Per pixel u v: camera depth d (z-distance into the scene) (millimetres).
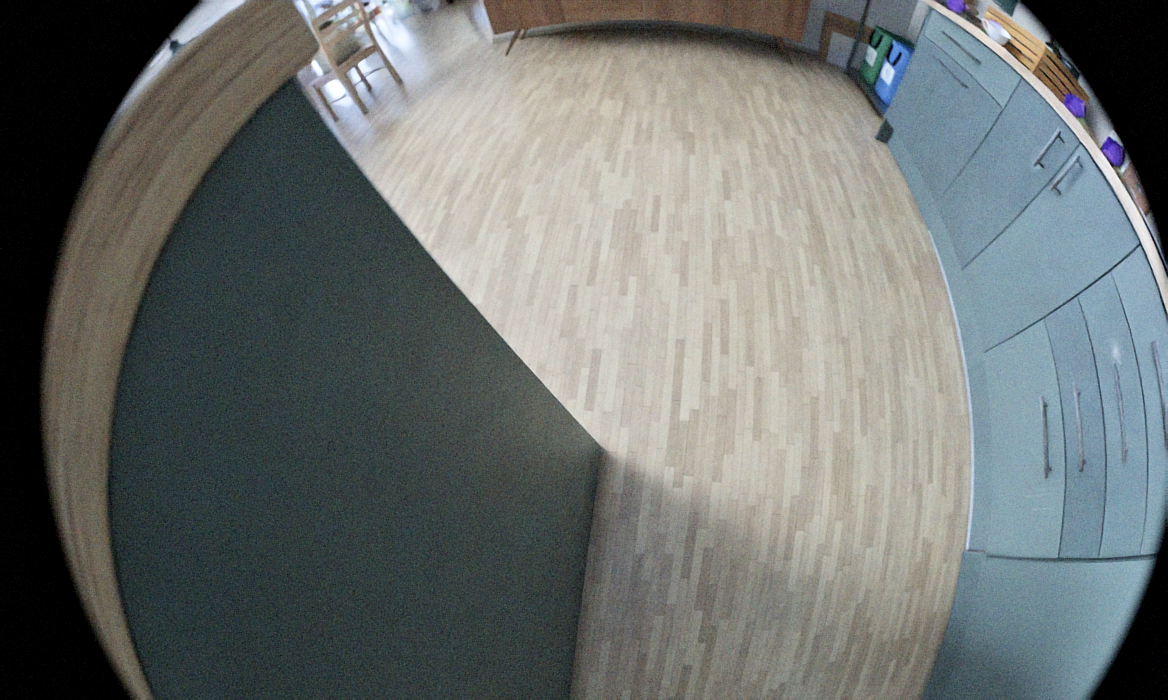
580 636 765
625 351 938
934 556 705
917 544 725
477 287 1031
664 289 975
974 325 772
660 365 922
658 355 929
